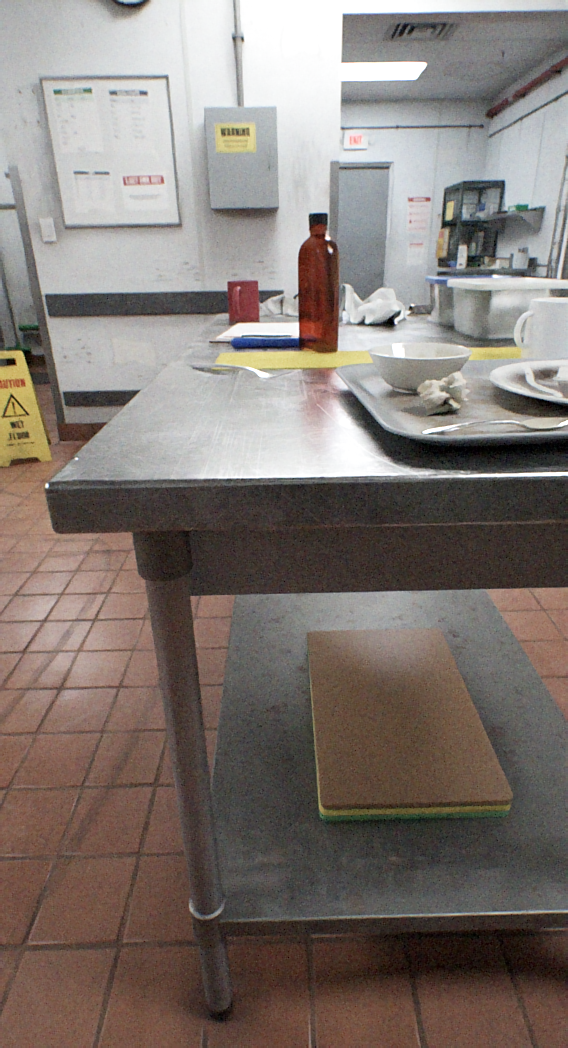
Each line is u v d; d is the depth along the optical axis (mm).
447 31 4818
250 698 1141
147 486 437
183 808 666
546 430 516
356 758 953
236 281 1431
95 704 1495
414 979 919
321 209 3089
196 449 505
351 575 641
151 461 477
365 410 622
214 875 728
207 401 672
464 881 803
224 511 446
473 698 1132
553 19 2854
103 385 3474
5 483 2988
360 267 7807
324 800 880
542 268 5701
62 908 1027
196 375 821
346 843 857
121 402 3499
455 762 942
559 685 1534
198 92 2858
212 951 786
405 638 1248
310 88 2859
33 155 2961
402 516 451
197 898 737
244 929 766
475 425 519
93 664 1643
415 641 1237
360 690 1101
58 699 1515
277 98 2874
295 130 2933
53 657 1674
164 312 3280
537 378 701
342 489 440
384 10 2733
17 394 3192
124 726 1424
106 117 2886
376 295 1426
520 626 1778
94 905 1031
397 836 866
